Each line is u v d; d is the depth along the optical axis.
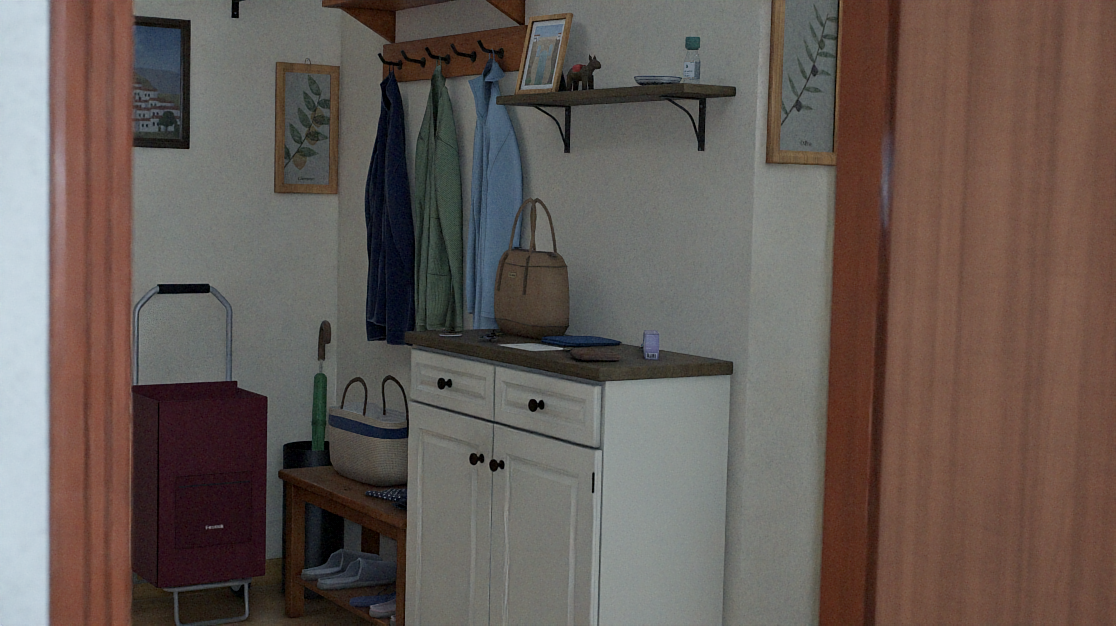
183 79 4.946
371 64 5.055
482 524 3.775
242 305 5.125
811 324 3.615
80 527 1.227
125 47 1.219
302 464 5.038
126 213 1.229
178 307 5.009
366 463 4.612
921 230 1.636
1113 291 1.429
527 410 3.606
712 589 3.568
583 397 3.402
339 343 5.296
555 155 4.164
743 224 3.526
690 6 3.670
